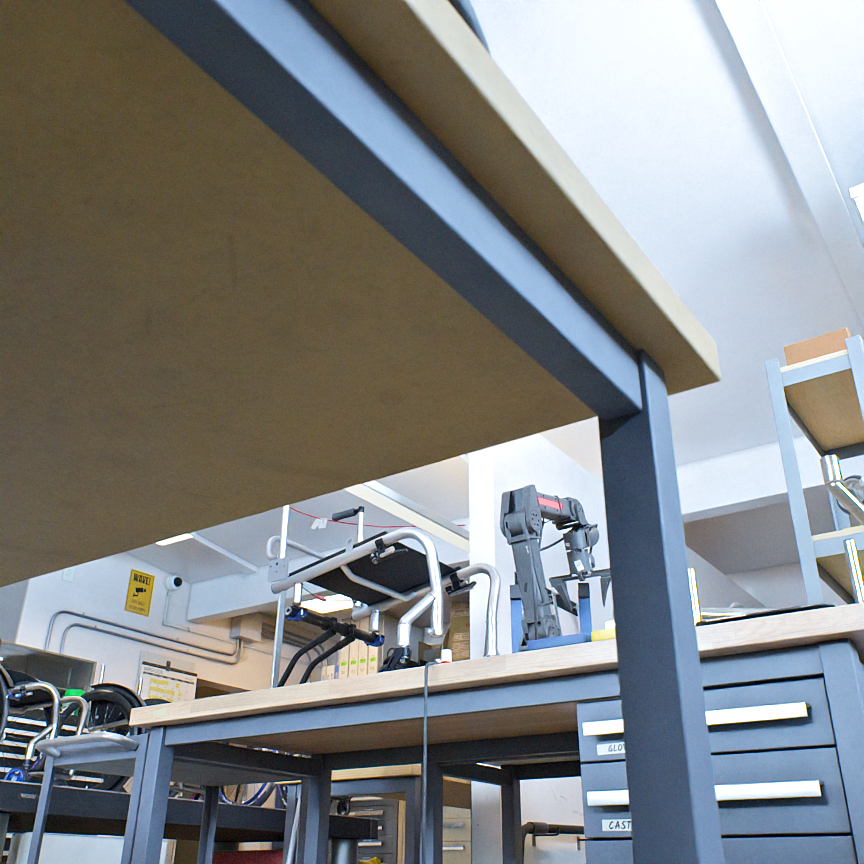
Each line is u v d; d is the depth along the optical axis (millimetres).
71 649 6612
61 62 427
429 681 1887
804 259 3927
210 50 360
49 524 975
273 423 757
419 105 448
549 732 2413
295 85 375
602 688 1716
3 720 4051
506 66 3247
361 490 4228
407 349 651
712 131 3410
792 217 3733
